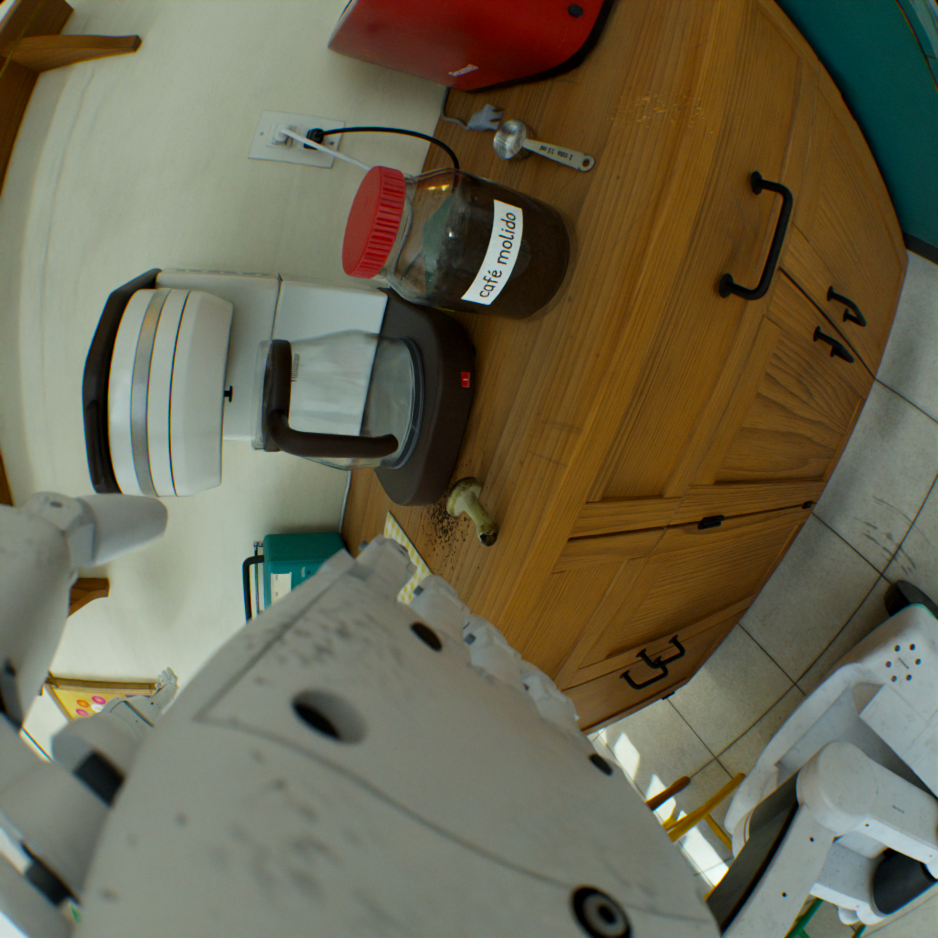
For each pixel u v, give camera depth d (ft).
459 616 0.380
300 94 1.316
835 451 2.264
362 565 0.301
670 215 0.735
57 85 0.619
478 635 0.416
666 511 1.435
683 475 1.369
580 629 1.678
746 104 0.719
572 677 1.896
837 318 1.400
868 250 1.336
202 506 2.172
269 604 2.270
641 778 3.973
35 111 0.628
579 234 0.938
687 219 0.755
